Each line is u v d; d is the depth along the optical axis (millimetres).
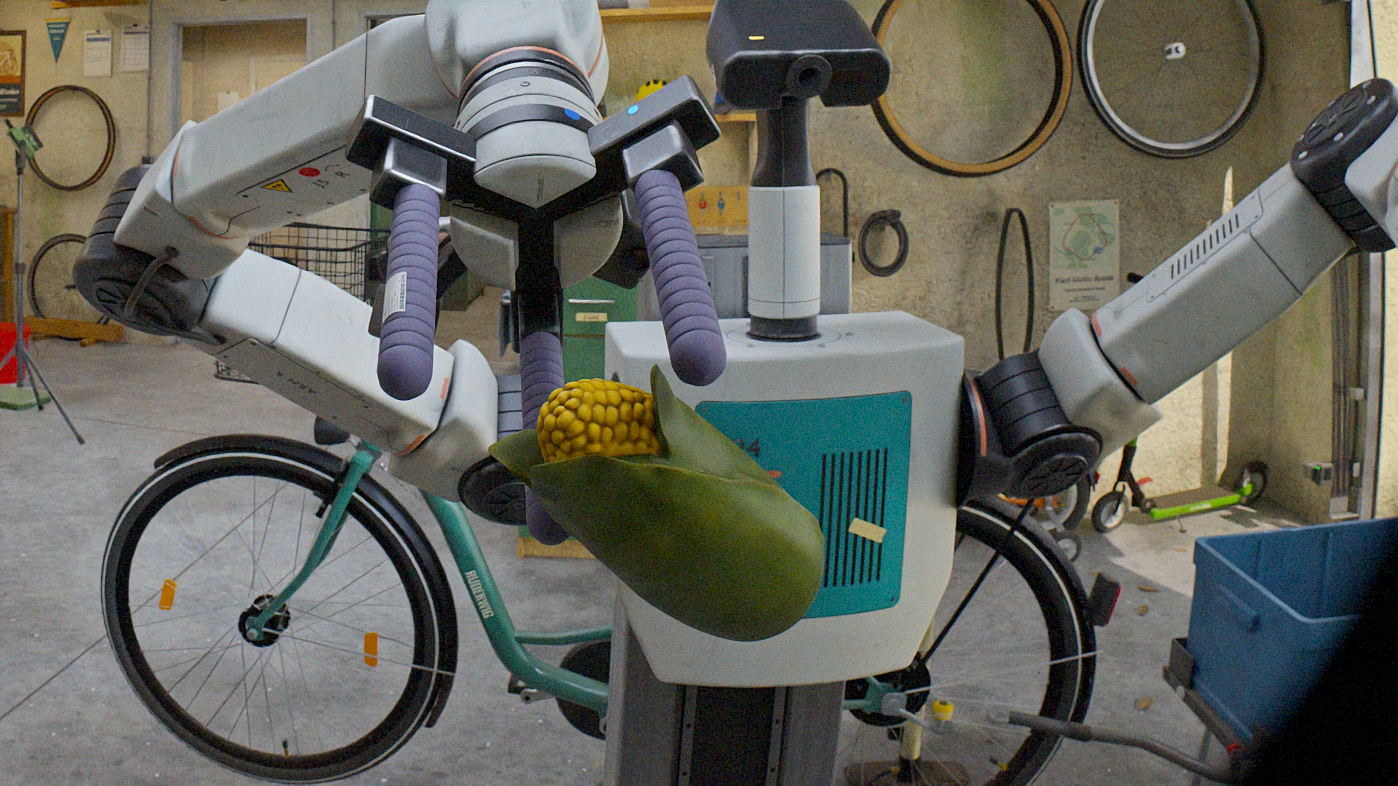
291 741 1896
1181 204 2741
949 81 3046
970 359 2906
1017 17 2994
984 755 1583
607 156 385
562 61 449
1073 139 2890
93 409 4631
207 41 9938
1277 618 1125
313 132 569
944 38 3068
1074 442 718
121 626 1833
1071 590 1338
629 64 3388
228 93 9792
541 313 406
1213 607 1319
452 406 797
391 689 2121
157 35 6487
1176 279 679
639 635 779
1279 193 626
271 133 602
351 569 2841
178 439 4193
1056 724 1194
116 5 6205
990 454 738
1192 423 2626
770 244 842
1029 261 2839
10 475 3601
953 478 757
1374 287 2128
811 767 881
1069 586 1335
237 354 786
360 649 2327
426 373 293
